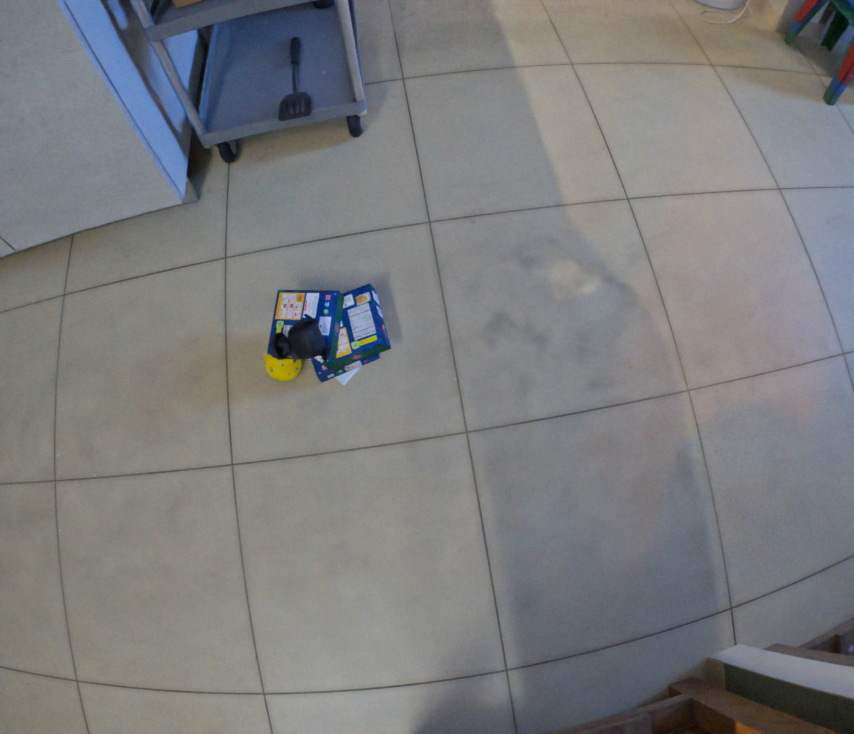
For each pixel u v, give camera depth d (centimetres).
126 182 111.9
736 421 112.3
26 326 125.1
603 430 112.9
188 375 119.3
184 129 127.1
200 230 132.1
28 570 103.3
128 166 107.3
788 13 149.2
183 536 107.2
